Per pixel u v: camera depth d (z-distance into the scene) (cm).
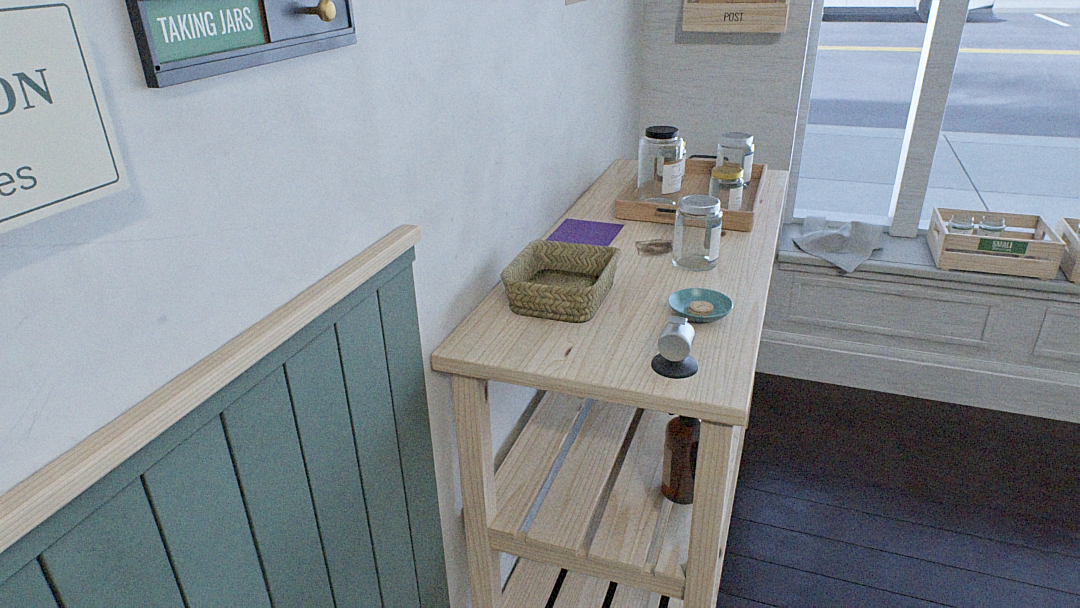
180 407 59.8
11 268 47.9
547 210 152.4
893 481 196.6
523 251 125.2
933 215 226.1
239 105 65.3
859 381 236.6
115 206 54.7
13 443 49.6
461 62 105.7
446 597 125.3
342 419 86.5
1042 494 190.6
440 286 109.0
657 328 113.5
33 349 50.1
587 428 147.9
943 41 208.4
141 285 57.9
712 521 105.5
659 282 128.8
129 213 55.9
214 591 69.3
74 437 54.0
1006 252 204.0
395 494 102.0
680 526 122.5
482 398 113.2
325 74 76.3
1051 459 203.1
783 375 245.3
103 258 54.3
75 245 52.0
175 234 60.4
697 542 108.2
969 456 205.2
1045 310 209.1
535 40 132.6
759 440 214.1
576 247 128.2
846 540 177.8
